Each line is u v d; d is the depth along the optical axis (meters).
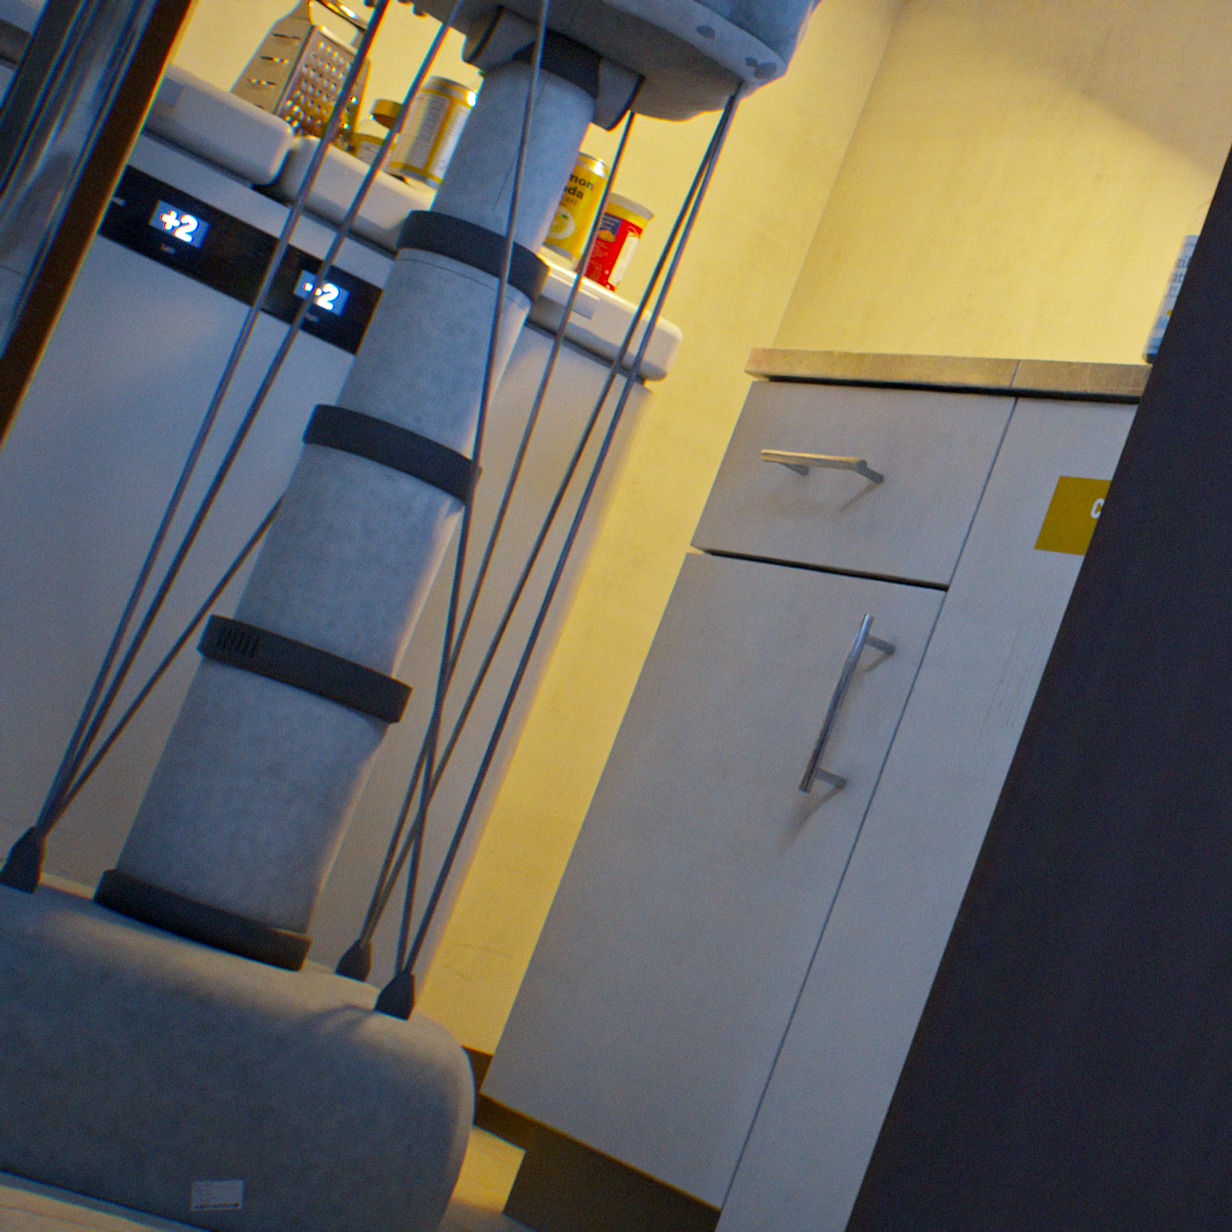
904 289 3.677
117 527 2.595
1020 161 3.598
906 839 2.454
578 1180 2.731
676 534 3.787
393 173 2.804
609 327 2.897
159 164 2.595
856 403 2.771
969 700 2.465
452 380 2.367
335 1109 2.110
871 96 3.922
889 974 2.401
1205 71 3.388
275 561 2.325
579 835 2.833
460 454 2.364
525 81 2.415
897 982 2.389
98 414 2.576
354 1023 2.143
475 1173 3.079
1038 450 2.531
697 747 2.741
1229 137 3.305
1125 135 3.455
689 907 2.649
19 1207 1.887
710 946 2.601
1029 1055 0.748
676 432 3.776
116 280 2.578
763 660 2.717
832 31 3.887
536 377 2.855
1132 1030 0.750
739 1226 2.416
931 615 2.552
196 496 2.640
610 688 3.740
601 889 2.767
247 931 2.258
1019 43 3.704
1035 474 2.521
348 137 2.990
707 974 2.588
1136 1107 0.747
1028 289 3.478
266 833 2.271
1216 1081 0.749
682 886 2.670
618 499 3.728
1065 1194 0.742
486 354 2.388
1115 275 3.362
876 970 2.415
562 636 3.689
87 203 0.856
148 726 2.626
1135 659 0.768
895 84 3.889
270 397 2.678
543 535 2.499
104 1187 2.035
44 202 0.846
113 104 0.857
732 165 3.801
